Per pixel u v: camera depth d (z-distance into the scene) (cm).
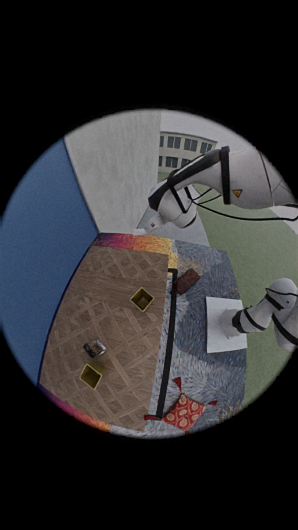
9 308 16.6
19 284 22.0
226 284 57.9
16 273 20.5
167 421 17.8
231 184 9.6
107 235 79.4
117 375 31.1
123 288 54.5
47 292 38.1
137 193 177.3
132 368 33.6
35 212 23.6
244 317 29.6
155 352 38.1
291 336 9.1
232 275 62.1
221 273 62.6
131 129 64.6
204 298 52.8
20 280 22.5
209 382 28.8
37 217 25.5
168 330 43.8
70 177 33.6
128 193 137.4
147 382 30.3
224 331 39.8
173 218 27.9
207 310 47.5
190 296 53.4
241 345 35.7
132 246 72.2
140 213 237.2
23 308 23.4
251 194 8.4
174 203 23.6
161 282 57.4
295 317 9.3
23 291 24.0
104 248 70.7
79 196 46.6
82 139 28.5
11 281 18.3
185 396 25.2
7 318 15.0
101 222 94.2
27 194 16.8
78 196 45.8
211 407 20.9
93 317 44.8
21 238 20.6
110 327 43.1
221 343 37.8
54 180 25.7
